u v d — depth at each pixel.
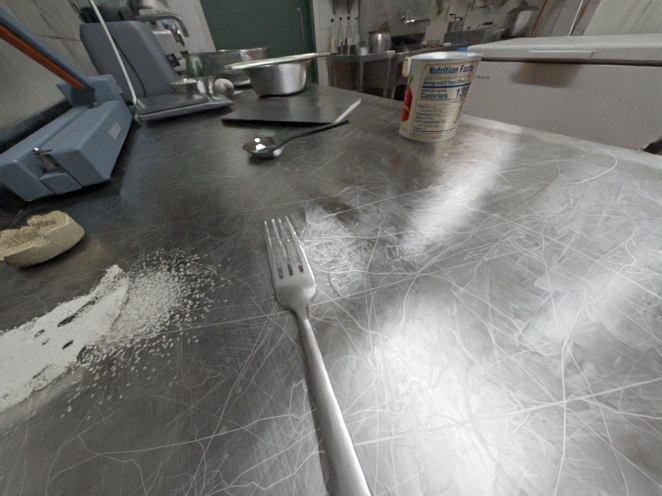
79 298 0.139
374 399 0.093
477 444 0.081
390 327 0.115
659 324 0.107
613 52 0.835
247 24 2.027
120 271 0.153
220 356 0.111
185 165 0.295
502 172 0.222
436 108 0.263
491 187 0.203
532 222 0.165
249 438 0.087
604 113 0.914
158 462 0.084
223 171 0.272
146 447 0.087
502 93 1.176
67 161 0.229
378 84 2.463
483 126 0.320
